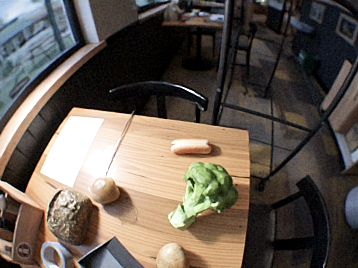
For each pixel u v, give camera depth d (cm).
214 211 35.8
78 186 39.8
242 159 44.9
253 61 236.4
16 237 16.9
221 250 29.0
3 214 19.7
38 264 18.9
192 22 150.2
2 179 27.5
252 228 52.7
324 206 30.5
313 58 190.1
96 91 88.4
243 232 31.4
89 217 32.7
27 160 42.6
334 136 127.1
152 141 50.3
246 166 43.3
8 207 20.5
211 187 26.5
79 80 71.2
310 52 205.2
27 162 42.5
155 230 33.0
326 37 156.7
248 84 191.4
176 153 45.6
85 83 76.6
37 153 48.7
